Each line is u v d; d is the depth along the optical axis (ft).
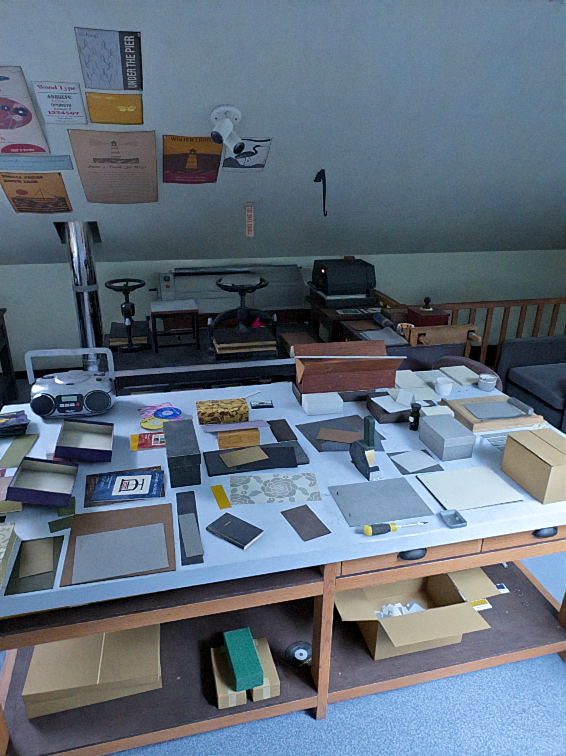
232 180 11.927
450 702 6.663
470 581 6.987
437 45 8.789
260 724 6.368
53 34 7.698
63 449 6.237
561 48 9.198
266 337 12.276
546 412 12.415
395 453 6.850
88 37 7.798
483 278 18.298
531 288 18.908
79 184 11.367
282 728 6.328
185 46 8.190
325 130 10.600
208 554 5.085
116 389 11.617
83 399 7.498
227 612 7.320
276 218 13.900
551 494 5.869
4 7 7.196
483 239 16.913
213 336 12.432
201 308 14.702
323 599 5.705
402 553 5.680
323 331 17.604
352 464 6.603
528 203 14.828
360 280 13.929
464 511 5.764
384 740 6.217
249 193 12.547
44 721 5.885
